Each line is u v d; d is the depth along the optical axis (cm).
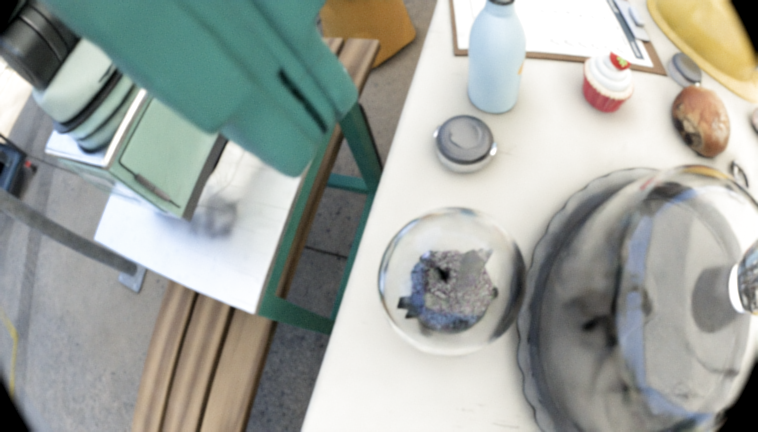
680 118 33.2
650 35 41.6
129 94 35.0
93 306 126.0
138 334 117.4
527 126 38.9
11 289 143.7
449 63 44.2
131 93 34.9
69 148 34.5
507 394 29.0
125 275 127.4
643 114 36.8
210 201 55.8
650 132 35.8
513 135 38.8
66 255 140.7
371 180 93.0
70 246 93.7
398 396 30.8
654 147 35.0
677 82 37.6
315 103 6.7
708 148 30.7
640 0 45.0
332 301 111.2
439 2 49.6
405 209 37.7
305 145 6.9
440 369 31.1
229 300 48.8
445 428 28.8
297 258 71.4
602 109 37.6
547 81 40.9
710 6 29.8
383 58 142.2
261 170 56.1
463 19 46.4
